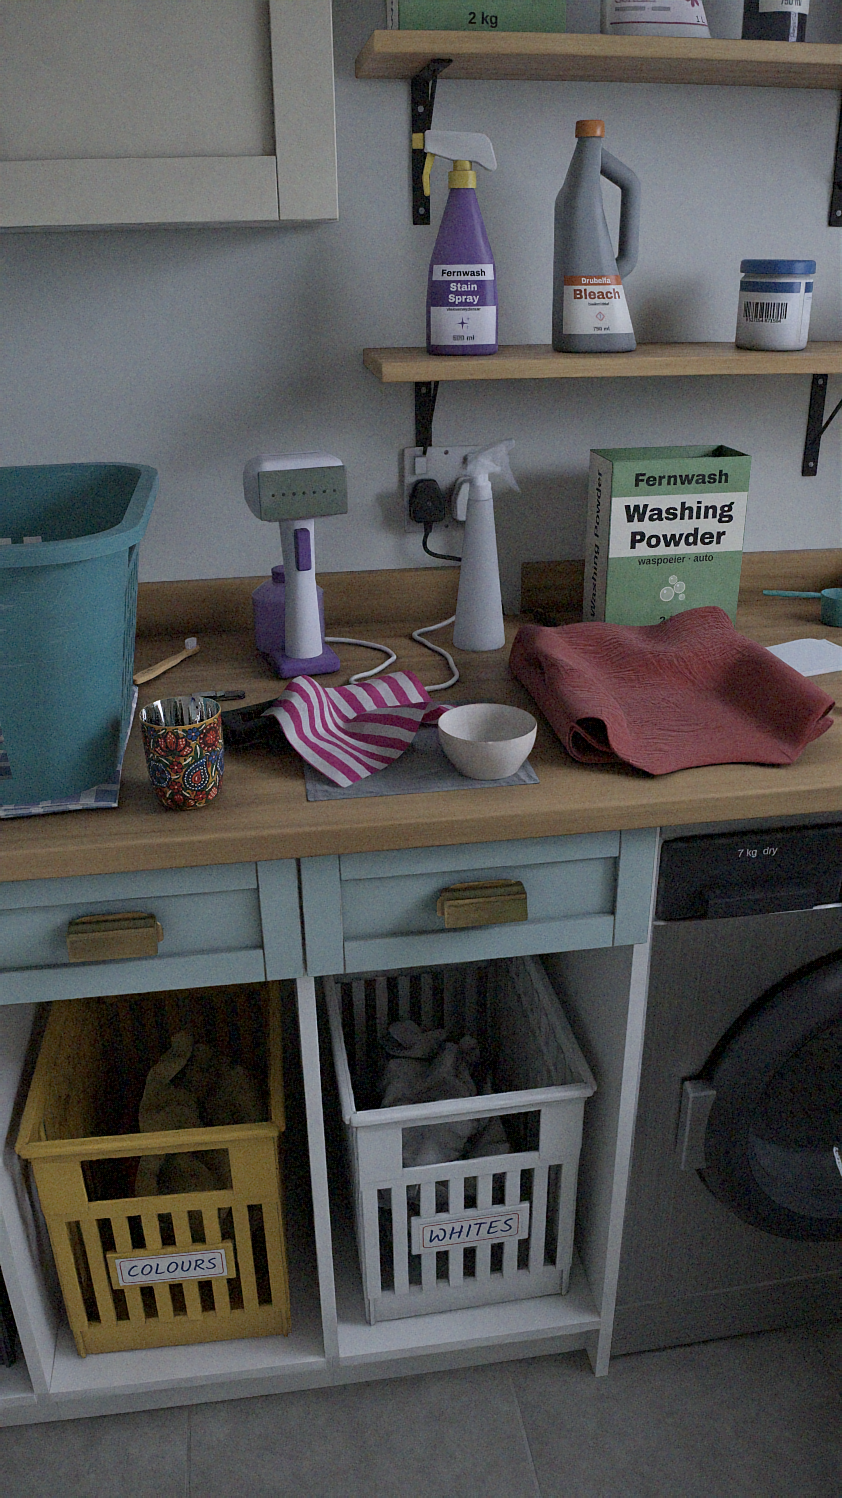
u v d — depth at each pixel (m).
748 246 1.496
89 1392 1.362
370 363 1.393
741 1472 1.369
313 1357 1.401
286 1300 1.398
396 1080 1.544
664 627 1.390
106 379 1.442
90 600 0.992
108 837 1.034
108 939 1.060
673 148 1.432
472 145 1.271
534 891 1.147
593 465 1.494
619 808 1.089
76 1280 1.337
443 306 1.332
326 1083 1.872
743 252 1.498
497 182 1.417
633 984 1.230
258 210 1.110
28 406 1.440
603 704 1.167
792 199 1.479
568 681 1.214
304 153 1.095
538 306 1.487
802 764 1.161
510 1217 1.397
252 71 1.065
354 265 1.432
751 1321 1.525
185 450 1.493
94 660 1.026
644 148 1.427
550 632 1.322
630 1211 1.394
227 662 1.458
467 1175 1.357
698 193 1.459
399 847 1.069
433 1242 1.392
